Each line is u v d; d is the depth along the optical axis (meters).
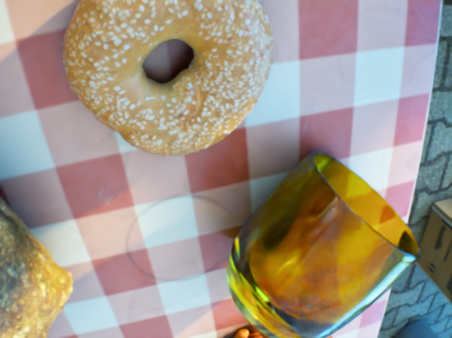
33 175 0.189
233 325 0.291
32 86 0.167
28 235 0.186
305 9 0.183
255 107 0.203
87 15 0.139
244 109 0.174
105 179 0.201
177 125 0.170
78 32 0.142
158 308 0.260
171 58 0.179
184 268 0.247
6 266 0.152
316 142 0.225
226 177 0.220
